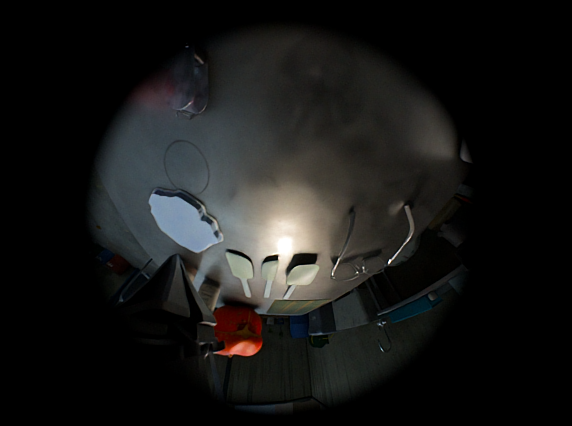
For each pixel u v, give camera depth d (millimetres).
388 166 99
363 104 67
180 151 88
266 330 2247
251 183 114
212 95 63
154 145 79
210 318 69
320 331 1103
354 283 293
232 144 90
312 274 201
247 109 73
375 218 143
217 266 214
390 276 1027
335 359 1211
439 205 127
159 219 127
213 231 143
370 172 104
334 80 58
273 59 50
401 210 134
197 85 56
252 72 56
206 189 115
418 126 68
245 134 86
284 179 112
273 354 1807
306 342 2142
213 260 201
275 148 94
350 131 82
